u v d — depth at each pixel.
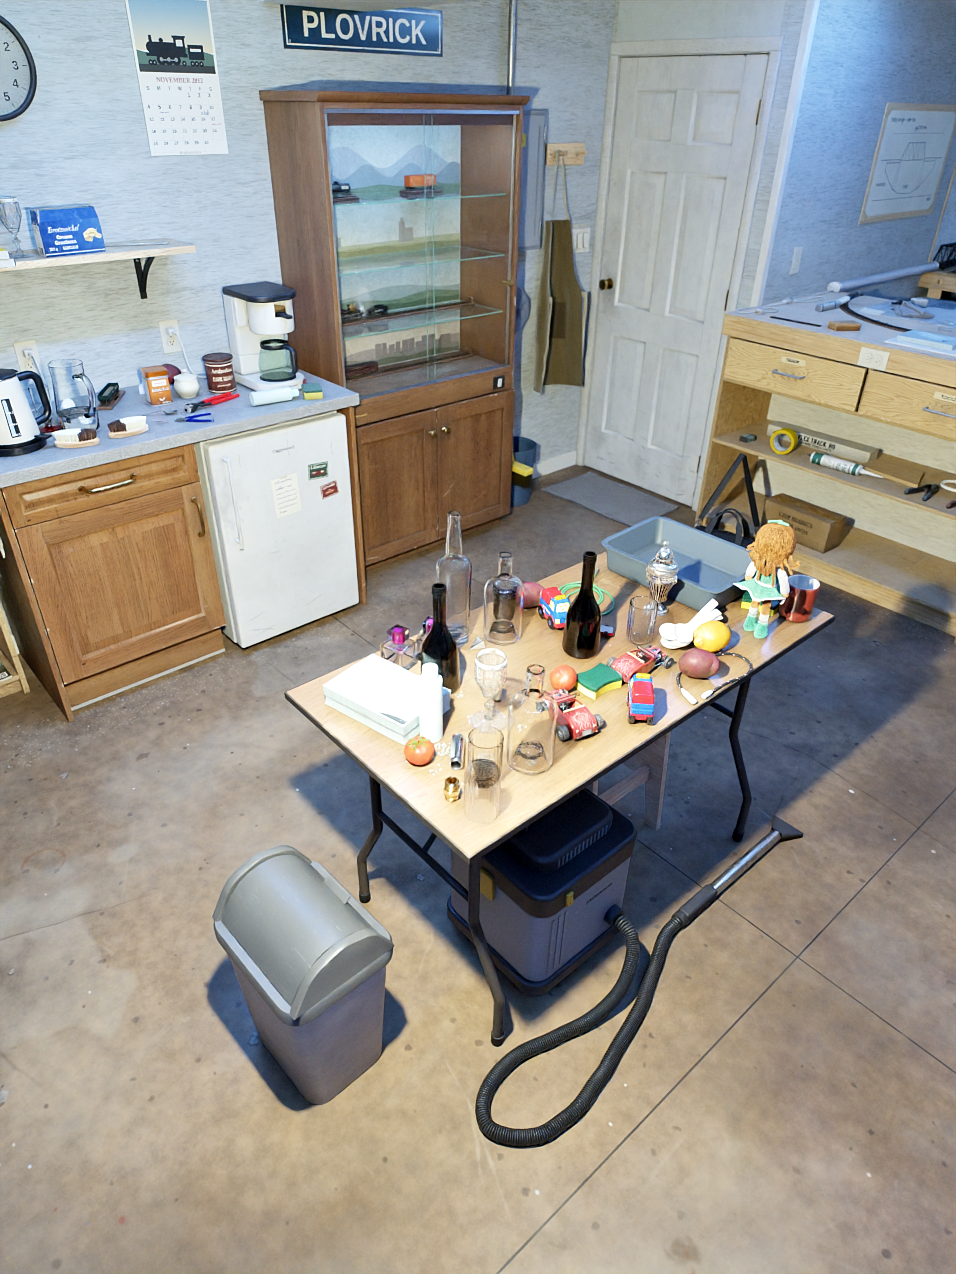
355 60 3.059
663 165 3.821
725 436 3.879
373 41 3.069
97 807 2.490
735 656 1.906
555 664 1.867
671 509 4.365
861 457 3.614
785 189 3.494
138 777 2.602
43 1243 1.540
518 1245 1.552
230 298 2.869
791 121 3.322
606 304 4.346
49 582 2.570
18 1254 1.524
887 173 3.966
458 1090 1.795
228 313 2.919
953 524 3.612
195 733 2.786
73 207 2.541
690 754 2.737
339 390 3.014
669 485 4.457
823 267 3.955
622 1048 1.856
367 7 2.868
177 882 2.258
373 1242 1.552
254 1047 1.869
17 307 2.680
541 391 4.245
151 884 2.250
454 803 1.494
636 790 2.589
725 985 2.020
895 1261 1.537
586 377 4.608
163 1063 1.834
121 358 2.962
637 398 4.426
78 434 2.469
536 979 1.917
